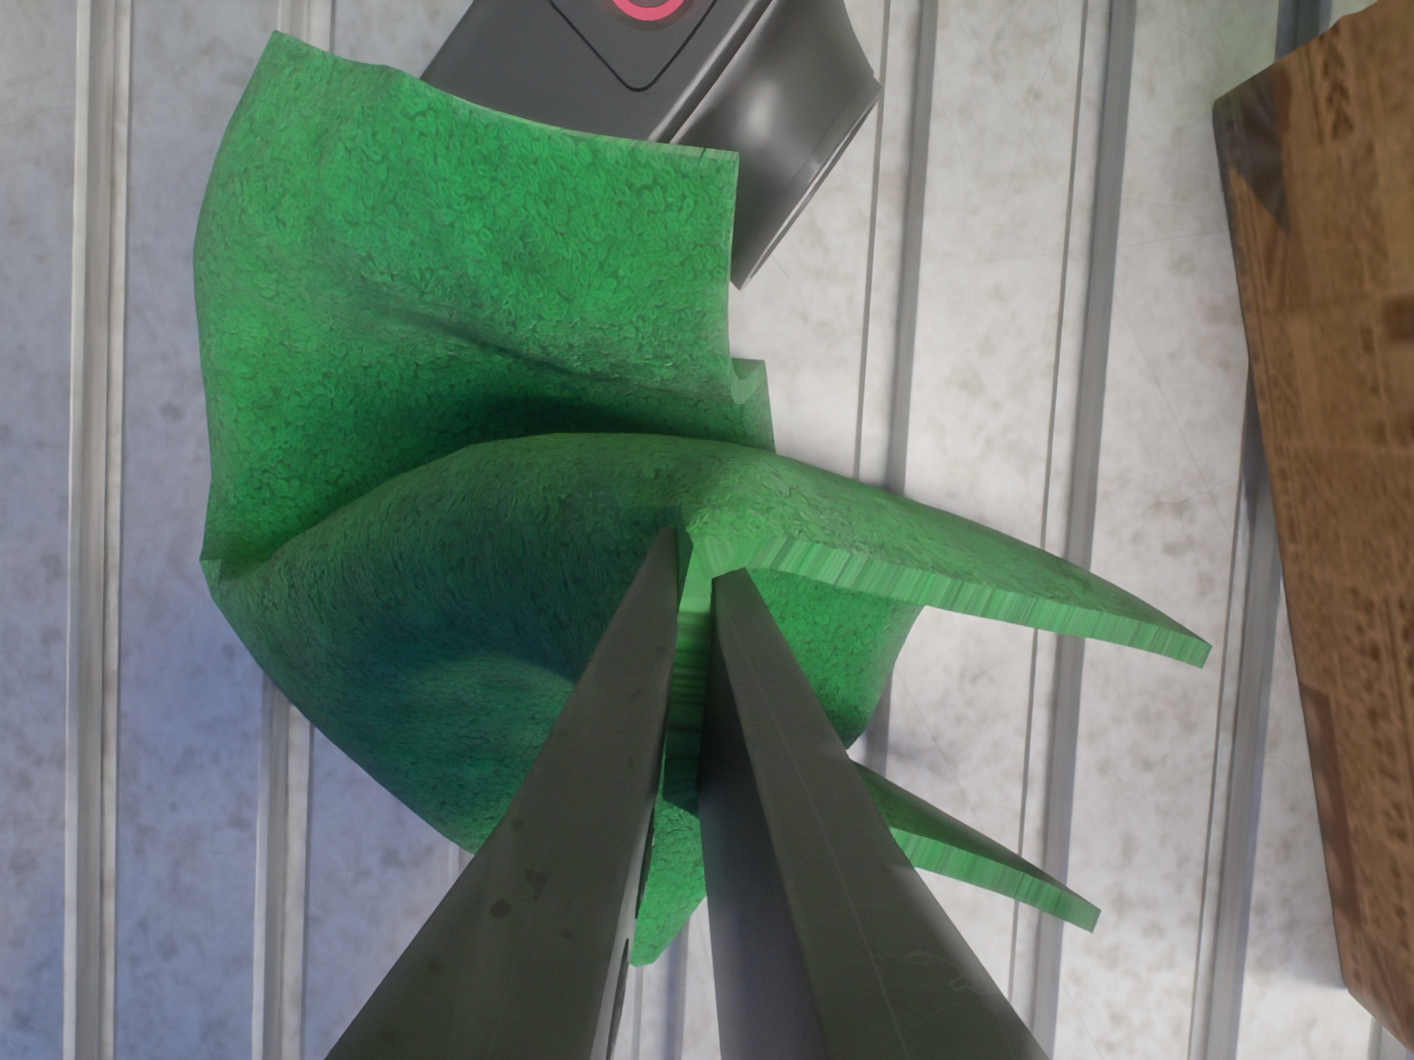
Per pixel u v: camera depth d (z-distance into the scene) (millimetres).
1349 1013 243
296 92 185
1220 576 235
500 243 169
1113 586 183
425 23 224
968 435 232
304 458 218
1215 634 236
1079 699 237
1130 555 235
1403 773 203
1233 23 227
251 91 192
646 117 173
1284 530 231
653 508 120
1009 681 236
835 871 83
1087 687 237
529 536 136
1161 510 234
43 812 234
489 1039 69
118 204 237
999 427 232
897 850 85
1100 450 233
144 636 232
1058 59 227
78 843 237
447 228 171
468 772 203
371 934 237
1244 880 242
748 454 127
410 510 155
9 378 228
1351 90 181
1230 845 249
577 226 165
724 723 100
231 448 217
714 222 162
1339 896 236
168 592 231
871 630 219
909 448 232
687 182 160
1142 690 237
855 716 224
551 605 136
